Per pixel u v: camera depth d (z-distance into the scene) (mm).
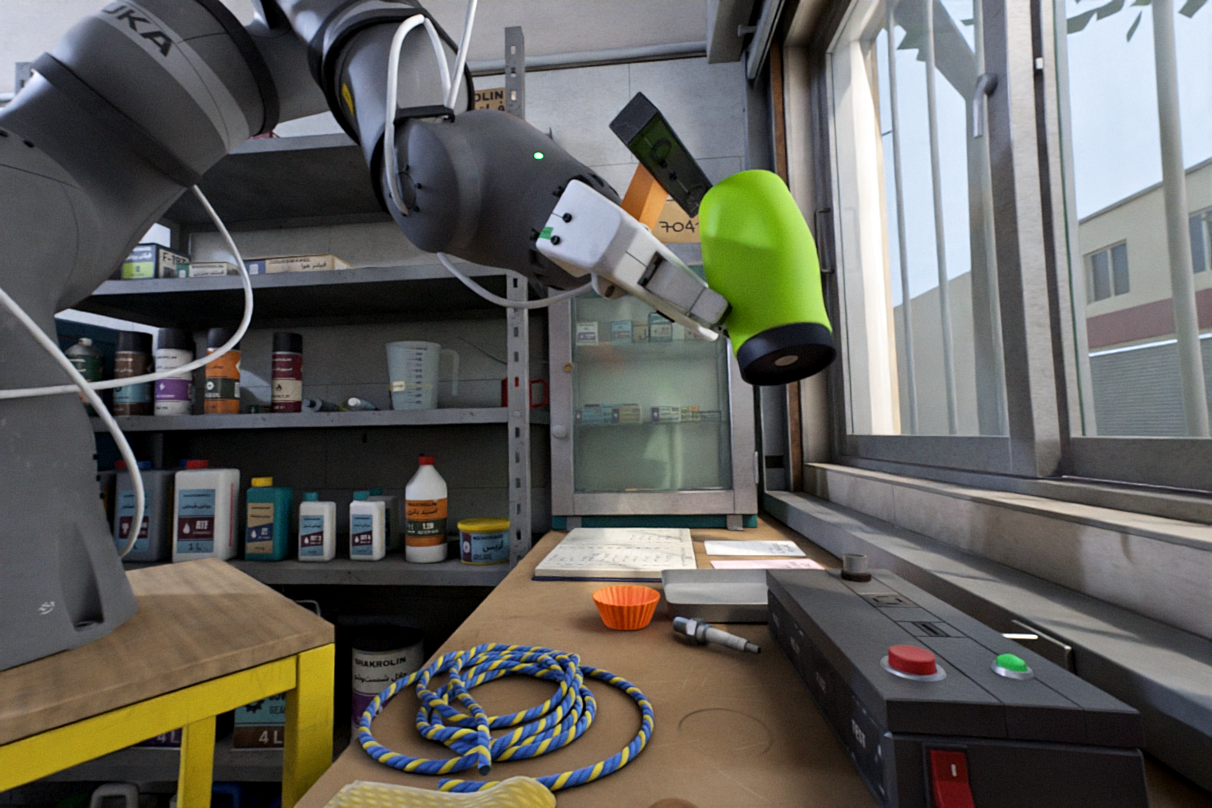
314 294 1315
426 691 380
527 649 471
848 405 1141
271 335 1582
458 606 1470
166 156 529
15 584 419
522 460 1057
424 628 1475
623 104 1525
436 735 333
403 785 300
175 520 1163
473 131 423
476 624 553
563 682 392
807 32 1242
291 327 1578
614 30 1556
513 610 595
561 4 1578
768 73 1310
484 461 1492
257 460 1559
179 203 1478
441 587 1479
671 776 302
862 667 296
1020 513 525
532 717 362
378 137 425
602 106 1531
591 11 1568
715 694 395
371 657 1109
